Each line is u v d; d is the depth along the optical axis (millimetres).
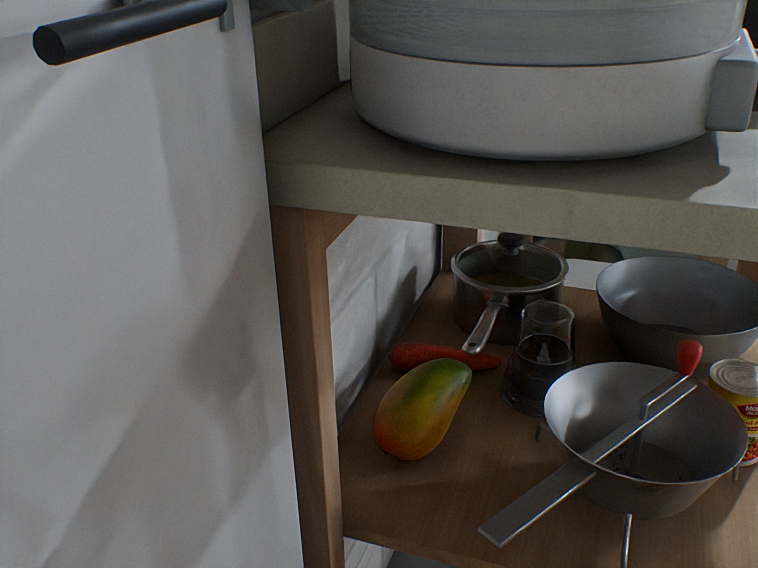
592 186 531
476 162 582
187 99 457
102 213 399
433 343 1153
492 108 536
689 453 852
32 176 349
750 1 891
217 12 377
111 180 402
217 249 515
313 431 728
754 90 555
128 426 447
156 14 332
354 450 940
